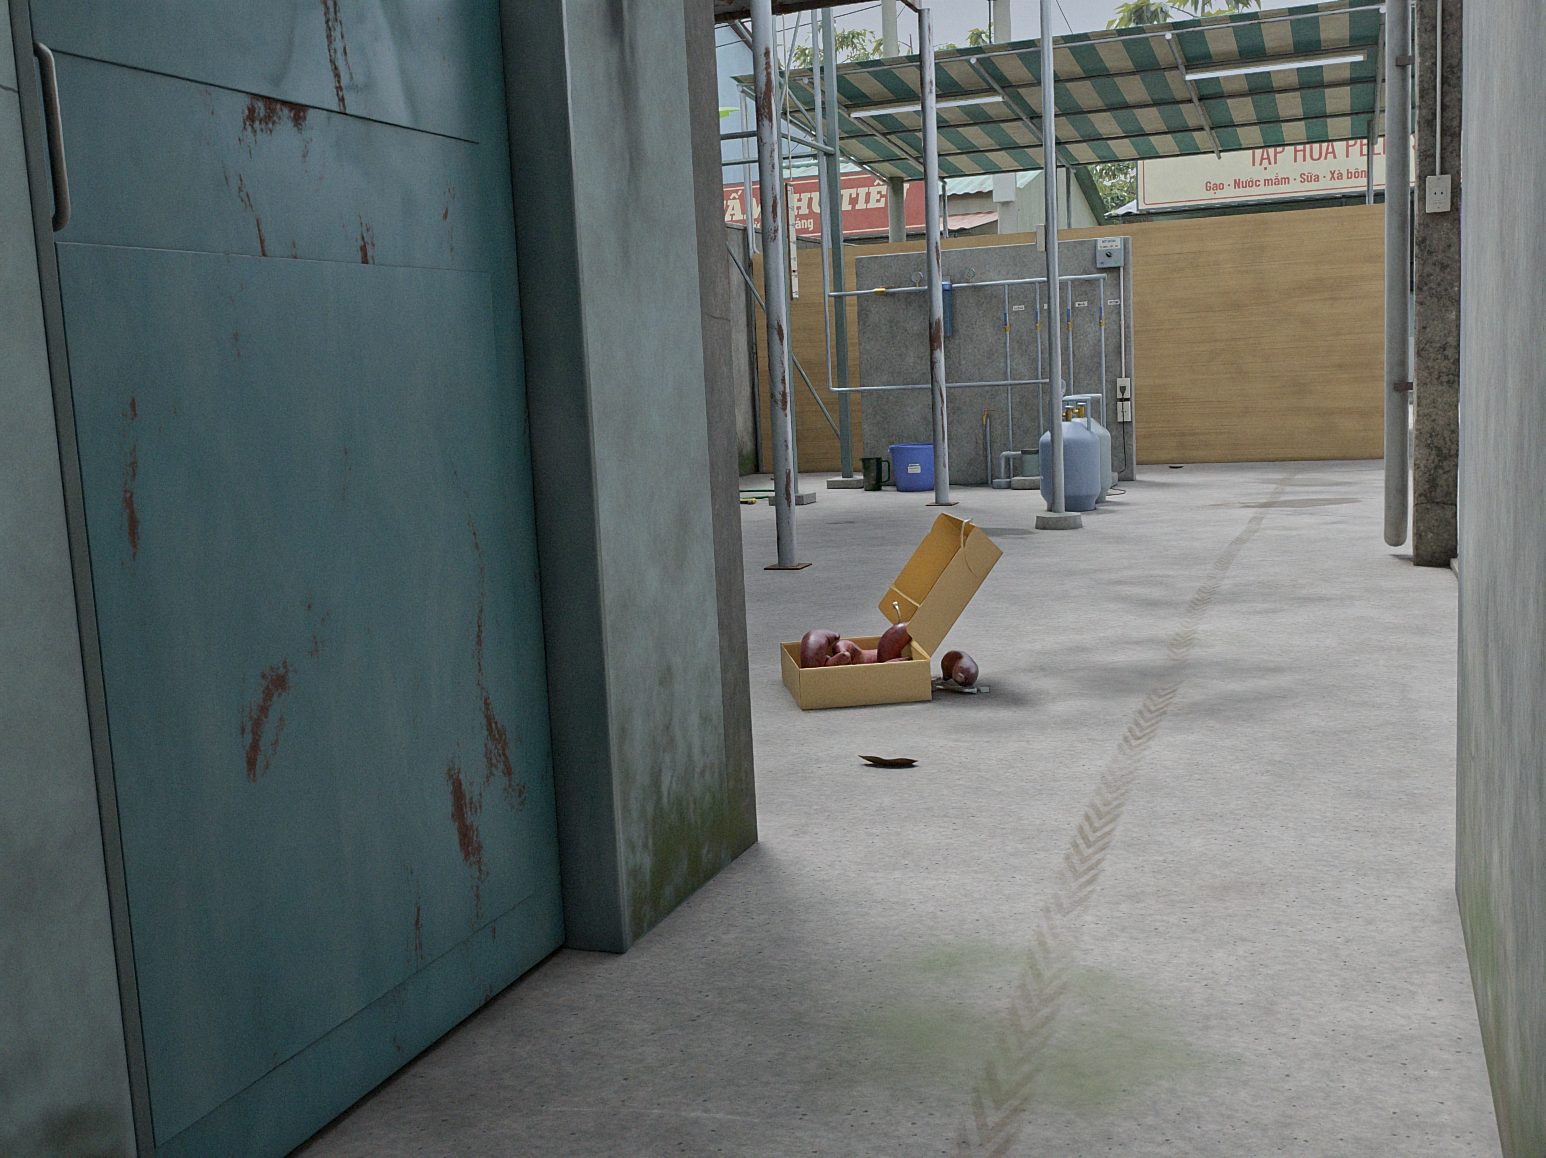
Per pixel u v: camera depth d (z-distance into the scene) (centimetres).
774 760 309.9
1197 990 189.2
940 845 250.5
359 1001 168.2
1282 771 283.3
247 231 151.6
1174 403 1025.9
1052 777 287.2
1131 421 910.6
